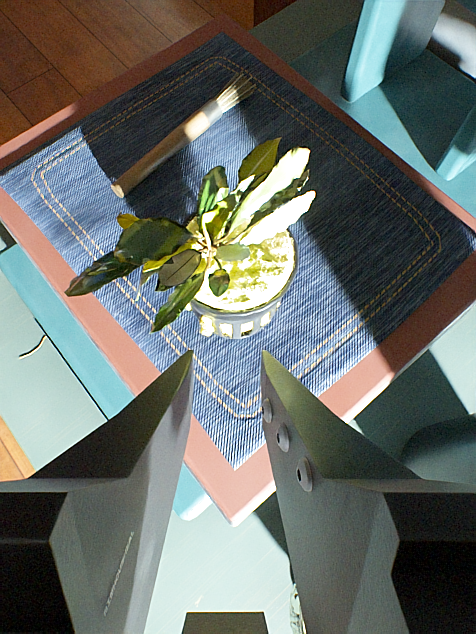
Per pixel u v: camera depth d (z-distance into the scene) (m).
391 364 0.214
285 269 0.169
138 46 1.550
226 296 0.166
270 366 0.113
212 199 0.155
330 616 0.072
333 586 0.070
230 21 0.301
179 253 0.142
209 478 0.197
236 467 0.197
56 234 0.240
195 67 0.284
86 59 1.532
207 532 0.278
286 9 0.447
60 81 1.498
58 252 0.237
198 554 0.274
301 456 0.083
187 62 0.286
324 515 0.072
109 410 0.268
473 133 0.277
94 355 0.280
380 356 0.216
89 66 1.520
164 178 0.254
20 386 0.314
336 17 0.442
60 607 0.051
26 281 0.299
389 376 0.213
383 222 0.241
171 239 0.138
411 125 0.341
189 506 0.247
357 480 0.068
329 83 0.358
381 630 0.051
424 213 0.242
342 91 0.344
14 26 1.595
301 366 0.213
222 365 0.214
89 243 0.237
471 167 0.326
